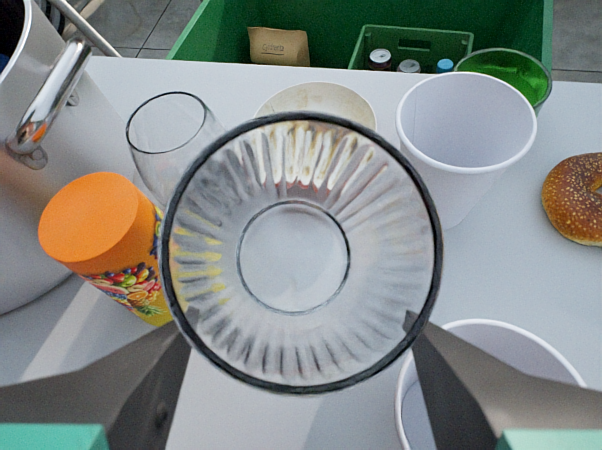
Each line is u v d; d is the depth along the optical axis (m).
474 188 0.259
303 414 0.280
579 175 0.311
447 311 0.301
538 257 0.312
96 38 0.883
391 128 0.395
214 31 1.067
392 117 0.401
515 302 0.298
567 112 0.376
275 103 0.383
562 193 0.308
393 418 0.271
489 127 0.289
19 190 0.274
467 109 0.292
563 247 0.313
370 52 1.134
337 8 1.119
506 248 0.319
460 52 1.034
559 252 0.312
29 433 0.068
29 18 0.275
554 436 0.067
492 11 1.000
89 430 0.068
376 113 0.407
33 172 0.278
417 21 1.079
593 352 0.275
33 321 0.343
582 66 1.559
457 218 0.312
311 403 0.282
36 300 0.352
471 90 0.279
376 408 0.276
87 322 0.336
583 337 0.280
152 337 0.109
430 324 0.119
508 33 1.023
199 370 0.304
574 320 0.286
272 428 0.278
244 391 0.292
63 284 0.357
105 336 0.327
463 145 0.318
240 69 0.468
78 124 0.312
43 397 0.079
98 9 2.224
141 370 0.090
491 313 0.296
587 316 0.286
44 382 0.084
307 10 1.152
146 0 2.204
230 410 0.287
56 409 0.076
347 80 0.435
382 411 0.274
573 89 0.389
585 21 1.678
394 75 0.430
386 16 1.095
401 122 0.273
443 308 0.303
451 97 0.287
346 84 0.433
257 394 0.290
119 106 0.464
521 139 0.255
